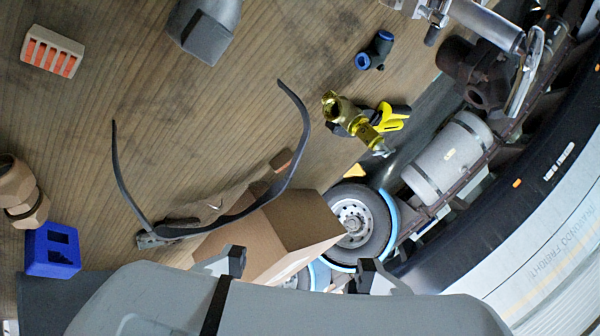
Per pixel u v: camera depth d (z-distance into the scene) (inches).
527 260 61.48
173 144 8.79
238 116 9.39
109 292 3.83
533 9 113.60
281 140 11.97
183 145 9.08
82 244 10.20
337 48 9.19
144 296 3.89
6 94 4.53
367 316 3.46
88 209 8.85
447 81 111.61
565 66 77.58
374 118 13.70
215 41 4.24
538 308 52.01
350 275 136.19
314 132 12.93
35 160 6.20
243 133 10.25
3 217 6.72
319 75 9.87
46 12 3.97
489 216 76.69
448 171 93.58
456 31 12.82
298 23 7.53
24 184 5.35
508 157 92.68
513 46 6.86
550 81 78.15
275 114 10.35
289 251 11.40
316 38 8.34
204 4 4.63
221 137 9.78
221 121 9.15
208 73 7.39
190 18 4.77
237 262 5.90
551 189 60.02
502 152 95.94
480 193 89.65
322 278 127.49
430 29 6.85
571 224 50.97
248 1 6.24
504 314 61.64
